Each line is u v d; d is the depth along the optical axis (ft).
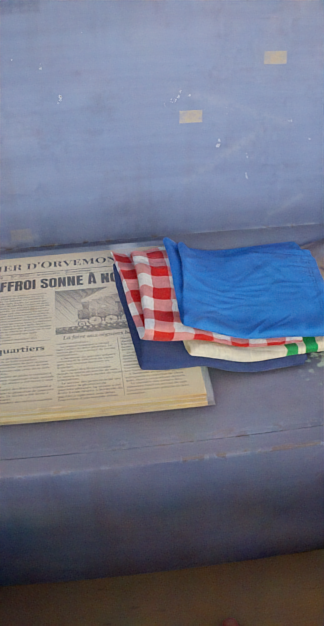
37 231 2.355
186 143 2.222
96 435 1.729
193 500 1.773
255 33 2.016
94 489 1.693
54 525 1.771
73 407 1.745
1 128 2.107
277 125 2.219
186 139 2.213
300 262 2.199
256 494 1.793
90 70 2.030
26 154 2.174
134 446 1.700
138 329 1.902
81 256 2.256
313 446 1.698
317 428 1.730
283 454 1.701
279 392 1.832
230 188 2.345
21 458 1.674
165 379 1.813
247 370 1.868
